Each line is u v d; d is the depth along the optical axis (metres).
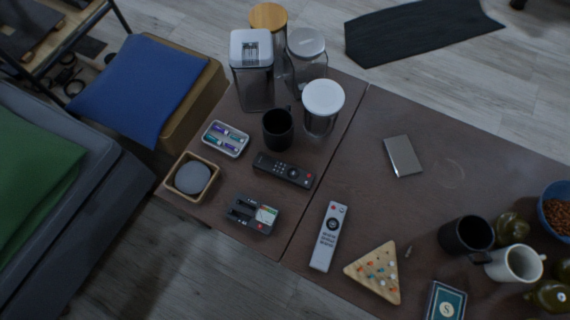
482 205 0.840
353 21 1.675
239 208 0.819
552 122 1.439
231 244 1.230
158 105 1.149
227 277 1.183
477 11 1.697
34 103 0.994
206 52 1.601
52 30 1.269
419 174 0.875
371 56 1.583
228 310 1.139
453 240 0.723
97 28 1.668
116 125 1.161
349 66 1.564
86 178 0.900
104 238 1.088
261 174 0.876
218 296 1.157
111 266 1.198
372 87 0.988
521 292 0.755
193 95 1.196
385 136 0.921
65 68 1.531
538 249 0.795
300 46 0.806
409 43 1.615
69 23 1.284
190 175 0.857
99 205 0.983
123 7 1.727
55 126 0.955
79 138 0.941
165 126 1.137
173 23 1.679
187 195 0.847
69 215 0.891
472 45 1.616
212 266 1.198
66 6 1.322
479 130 0.928
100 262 1.204
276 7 0.841
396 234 0.811
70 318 1.128
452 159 0.892
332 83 0.811
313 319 1.127
